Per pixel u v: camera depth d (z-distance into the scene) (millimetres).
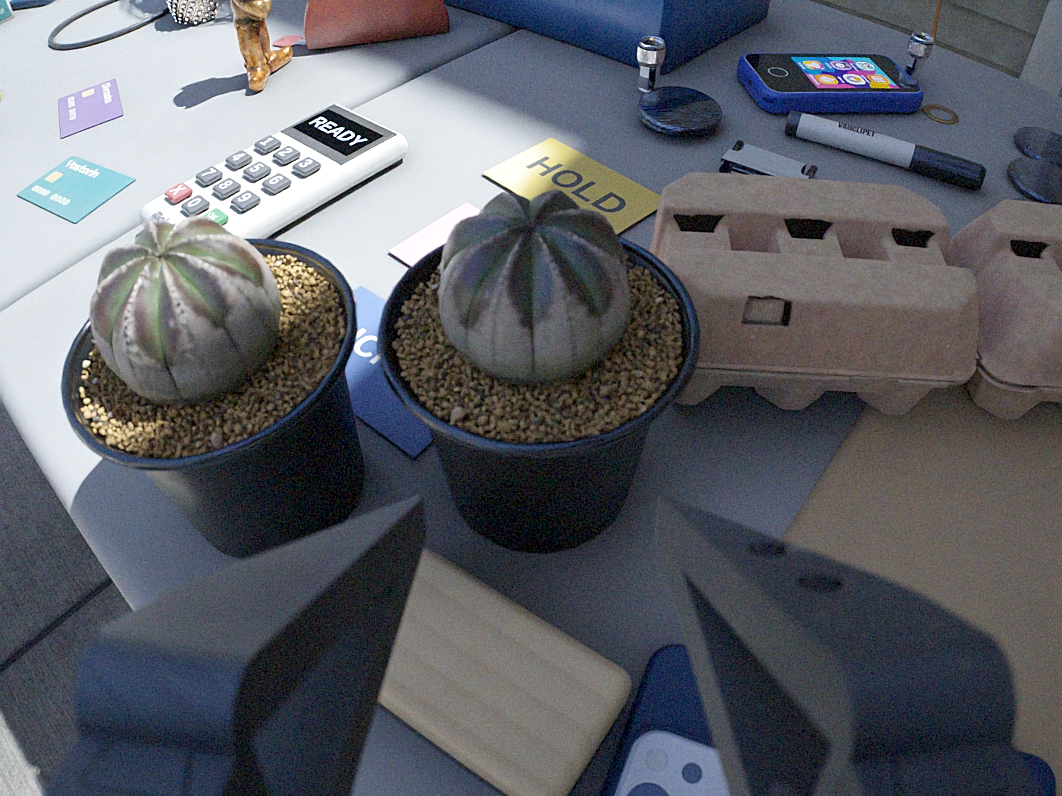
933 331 262
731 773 100
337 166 423
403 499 294
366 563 108
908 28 1784
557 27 565
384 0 558
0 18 724
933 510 281
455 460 240
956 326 260
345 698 106
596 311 207
